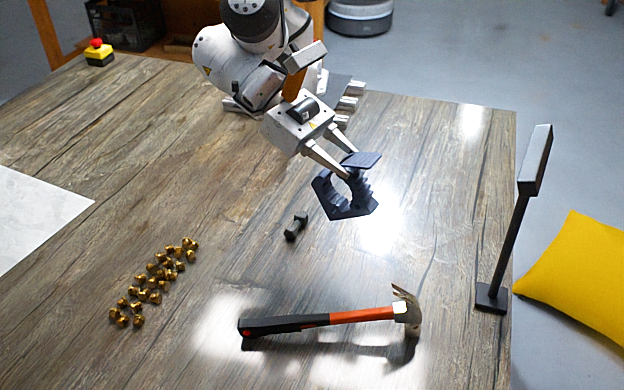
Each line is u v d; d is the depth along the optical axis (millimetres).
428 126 1493
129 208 1219
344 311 984
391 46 3788
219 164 1354
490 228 1160
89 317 976
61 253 1107
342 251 1107
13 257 1098
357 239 1135
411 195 1251
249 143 1429
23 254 1104
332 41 3863
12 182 1298
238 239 1137
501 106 3107
